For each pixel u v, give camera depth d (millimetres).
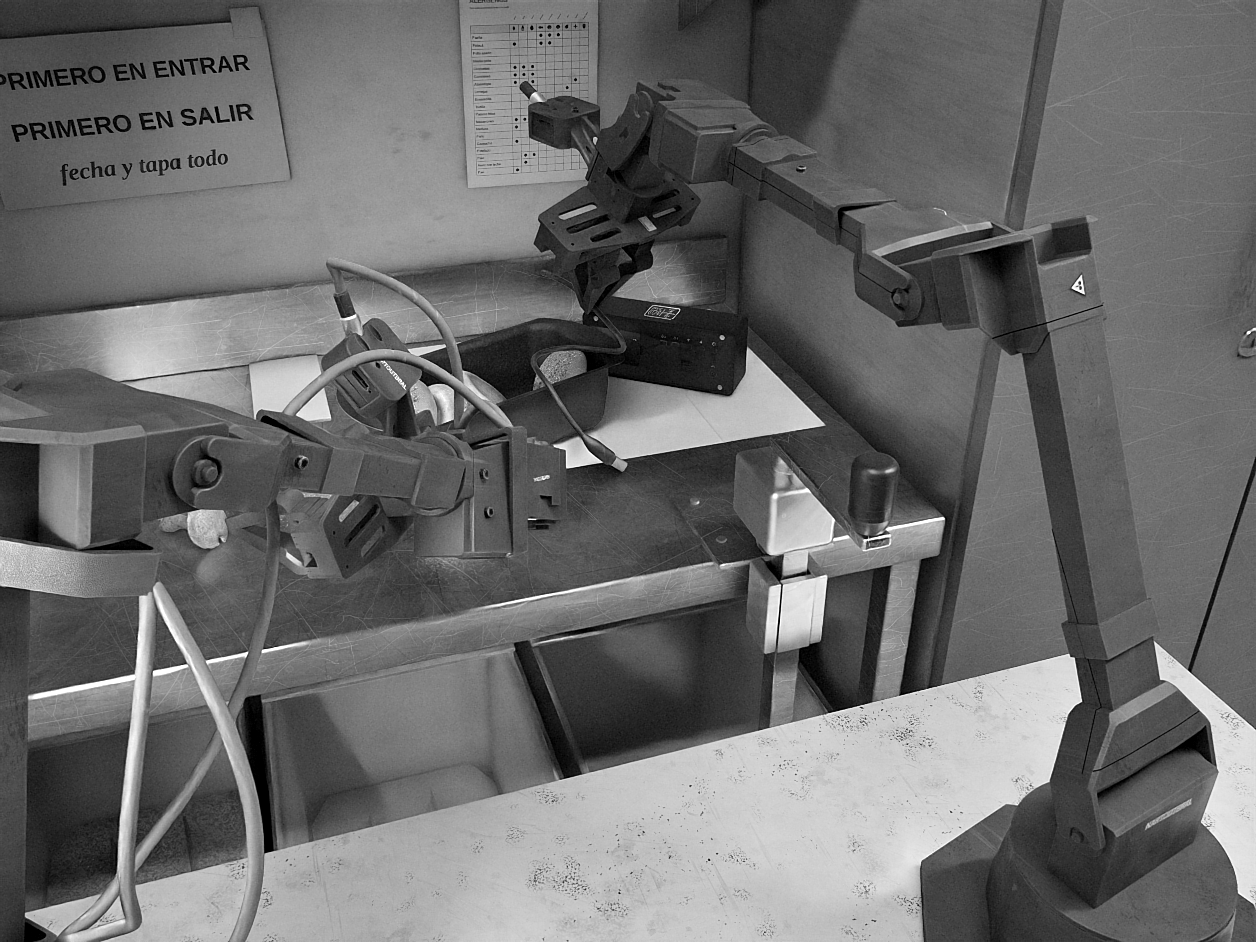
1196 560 1092
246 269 1183
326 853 773
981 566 1003
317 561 696
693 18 1155
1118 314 911
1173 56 810
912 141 958
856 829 790
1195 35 807
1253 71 837
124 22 1042
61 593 393
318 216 1180
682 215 944
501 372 1117
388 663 854
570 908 735
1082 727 623
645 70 1212
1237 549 1103
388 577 890
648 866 763
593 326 1166
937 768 838
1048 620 1067
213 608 857
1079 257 592
